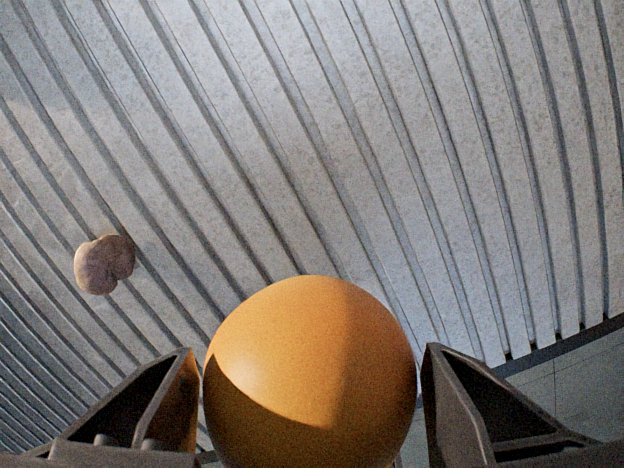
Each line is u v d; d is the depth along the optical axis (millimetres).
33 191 353
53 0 274
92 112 320
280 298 123
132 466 56
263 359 108
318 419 102
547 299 432
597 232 390
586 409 1964
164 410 94
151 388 111
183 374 109
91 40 290
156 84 312
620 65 304
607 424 2071
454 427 94
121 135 332
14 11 271
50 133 328
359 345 112
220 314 440
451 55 306
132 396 105
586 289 427
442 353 117
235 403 108
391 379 112
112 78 307
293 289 126
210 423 116
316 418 102
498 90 320
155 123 328
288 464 102
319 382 104
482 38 299
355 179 358
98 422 96
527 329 455
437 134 339
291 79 327
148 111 323
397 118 344
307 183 359
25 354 462
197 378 125
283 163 362
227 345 117
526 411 97
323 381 104
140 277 404
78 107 327
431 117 332
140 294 430
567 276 417
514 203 372
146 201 363
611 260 408
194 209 369
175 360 112
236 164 356
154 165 357
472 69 313
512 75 318
